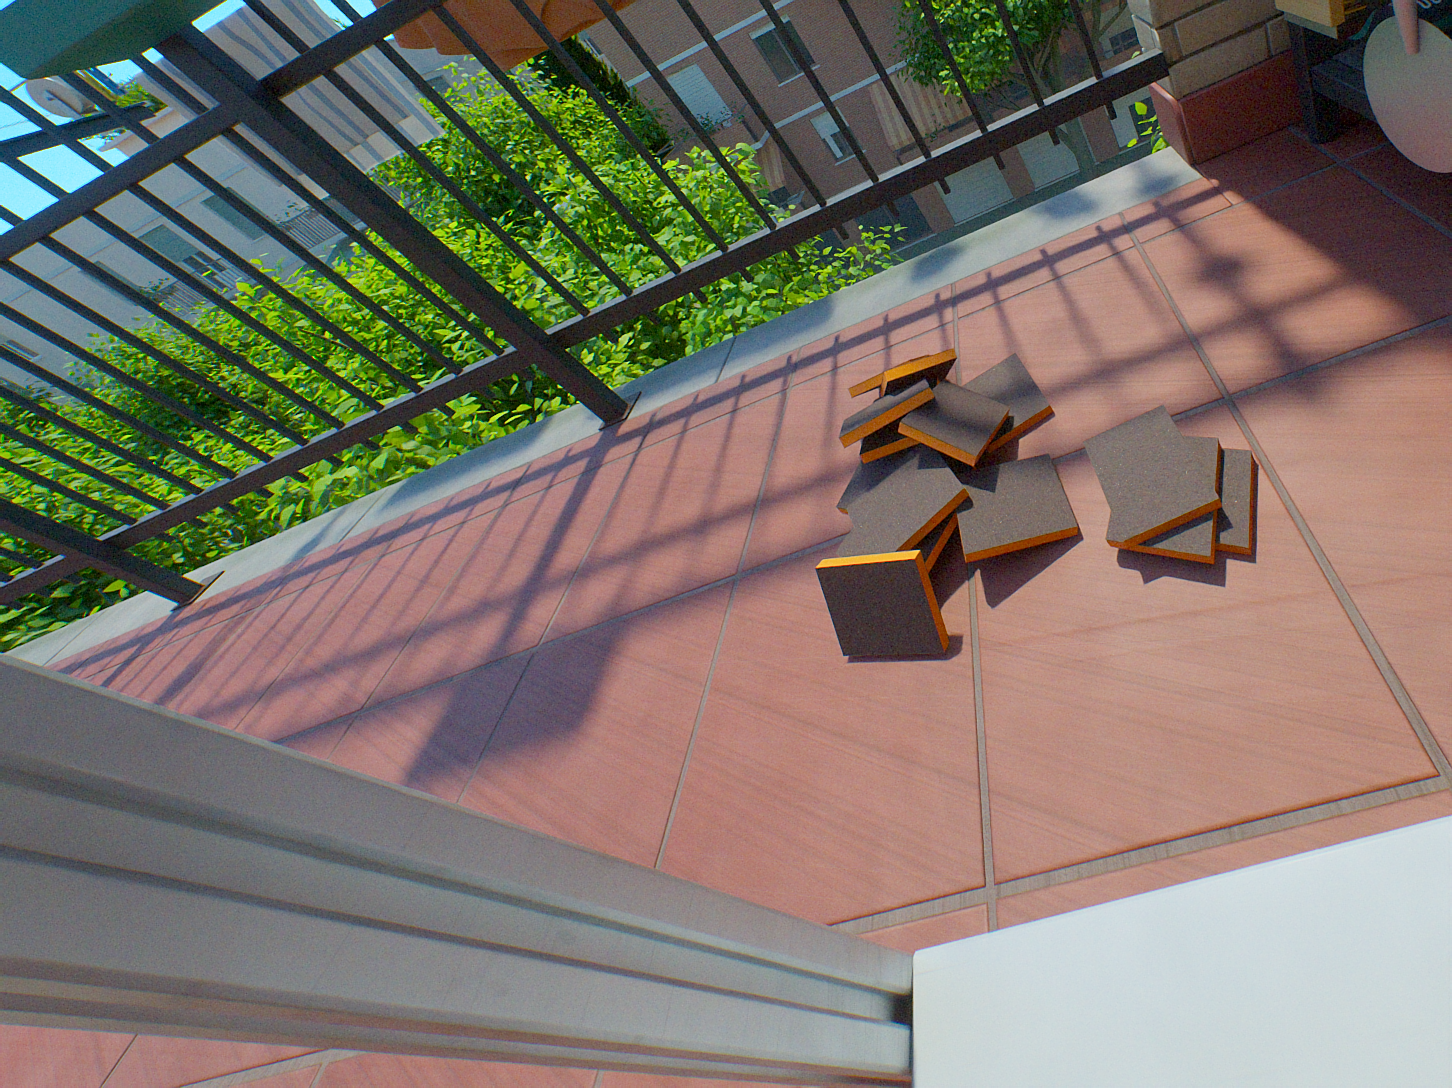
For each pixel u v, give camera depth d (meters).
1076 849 0.427
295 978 0.111
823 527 0.763
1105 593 0.555
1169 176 1.062
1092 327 0.842
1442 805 0.372
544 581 0.914
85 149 0.902
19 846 0.096
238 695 1.020
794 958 0.206
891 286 1.174
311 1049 0.537
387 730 0.807
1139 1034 0.216
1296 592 0.493
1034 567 0.604
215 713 1.007
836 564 0.599
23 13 0.666
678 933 0.176
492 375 1.171
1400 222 0.755
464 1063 0.481
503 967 0.138
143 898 0.100
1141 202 1.036
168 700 1.103
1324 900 0.222
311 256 1.024
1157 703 0.474
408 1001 0.123
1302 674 0.450
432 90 0.899
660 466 1.024
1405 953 0.206
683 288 1.102
